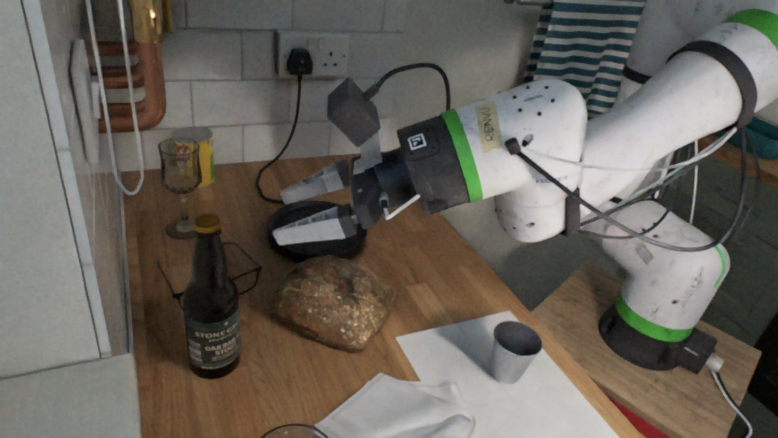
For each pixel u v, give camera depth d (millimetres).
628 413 919
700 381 970
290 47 1061
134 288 815
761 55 649
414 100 1298
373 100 1241
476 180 542
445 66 1282
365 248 977
